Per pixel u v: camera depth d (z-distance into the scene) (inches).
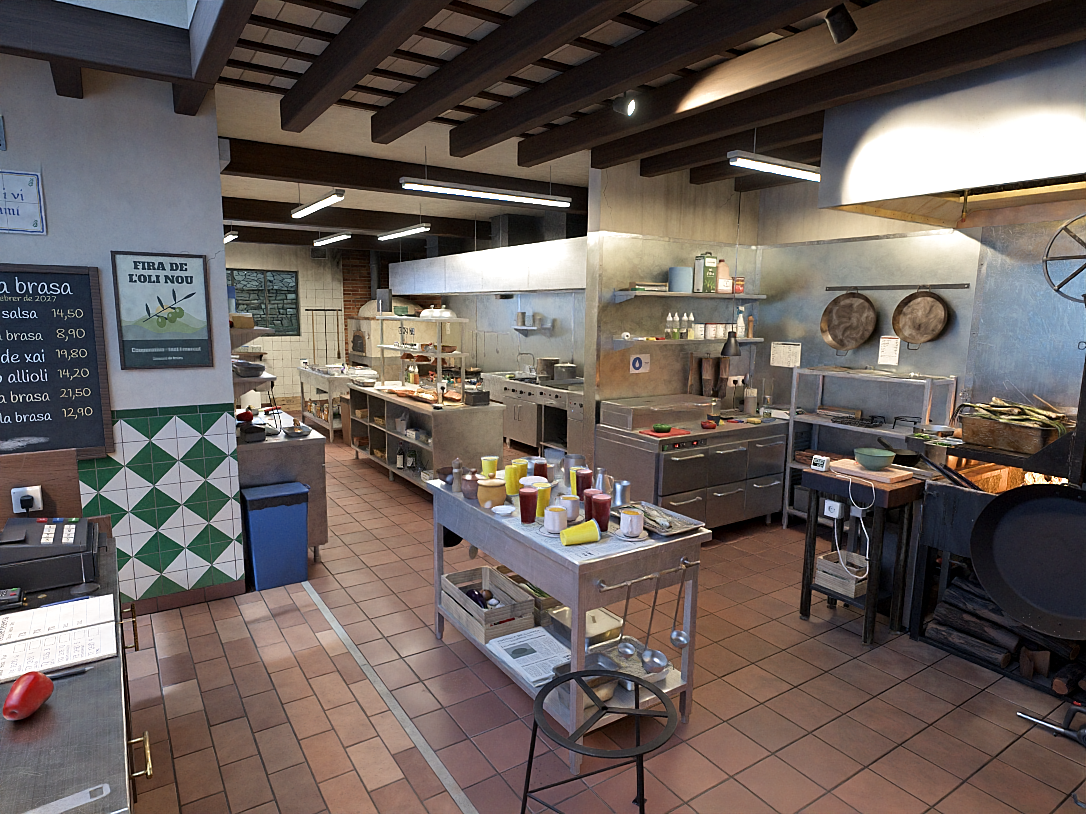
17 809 47.21
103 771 51.15
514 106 146.22
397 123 148.16
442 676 126.34
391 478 268.23
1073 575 115.66
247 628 144.50
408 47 121.40
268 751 104.52
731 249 225.37
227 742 106.57
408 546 194.85
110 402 140.66
